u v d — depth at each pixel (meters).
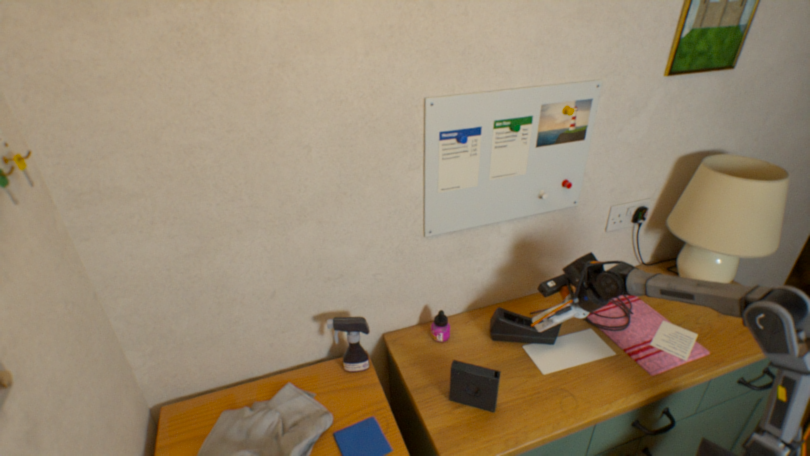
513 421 0.953
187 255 0.903
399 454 0.912
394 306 1.168
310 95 0.841
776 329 0.677
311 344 1.129
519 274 1.282
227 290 0.972
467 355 1.121
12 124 0.686
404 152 0.968
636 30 1.033
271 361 1.109
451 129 0.973
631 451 1.136
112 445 0.810
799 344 0.704
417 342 1.164
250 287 0.989
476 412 0.974
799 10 1.186
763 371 1.194
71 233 0.806
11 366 0.566
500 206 1.125
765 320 0.686
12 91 0.682
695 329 1.191
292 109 0.842
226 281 0.961
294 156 0.886
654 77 1.117
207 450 0.923
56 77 0.693
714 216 1.152
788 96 1.335
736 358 1.100
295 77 0.817
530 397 1.007
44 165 0.742
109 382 0.851
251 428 0.947
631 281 0.887
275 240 0.957
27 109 0.699
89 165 0.766
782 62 1.257
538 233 1.231
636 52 1.062
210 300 0.969
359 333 1.059
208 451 0.920
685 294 0.801
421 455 1.088
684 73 1.132
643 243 1.420
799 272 2.856
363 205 0.993
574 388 1.027
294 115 0.848
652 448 1.196
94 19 0.676
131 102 0.744
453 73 0.922
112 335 0.911
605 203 1.270
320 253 1.012
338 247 1.022
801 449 0.776
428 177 1.009
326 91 0.848
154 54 0.724
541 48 0.967
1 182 0.567
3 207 0.619
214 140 0.818
